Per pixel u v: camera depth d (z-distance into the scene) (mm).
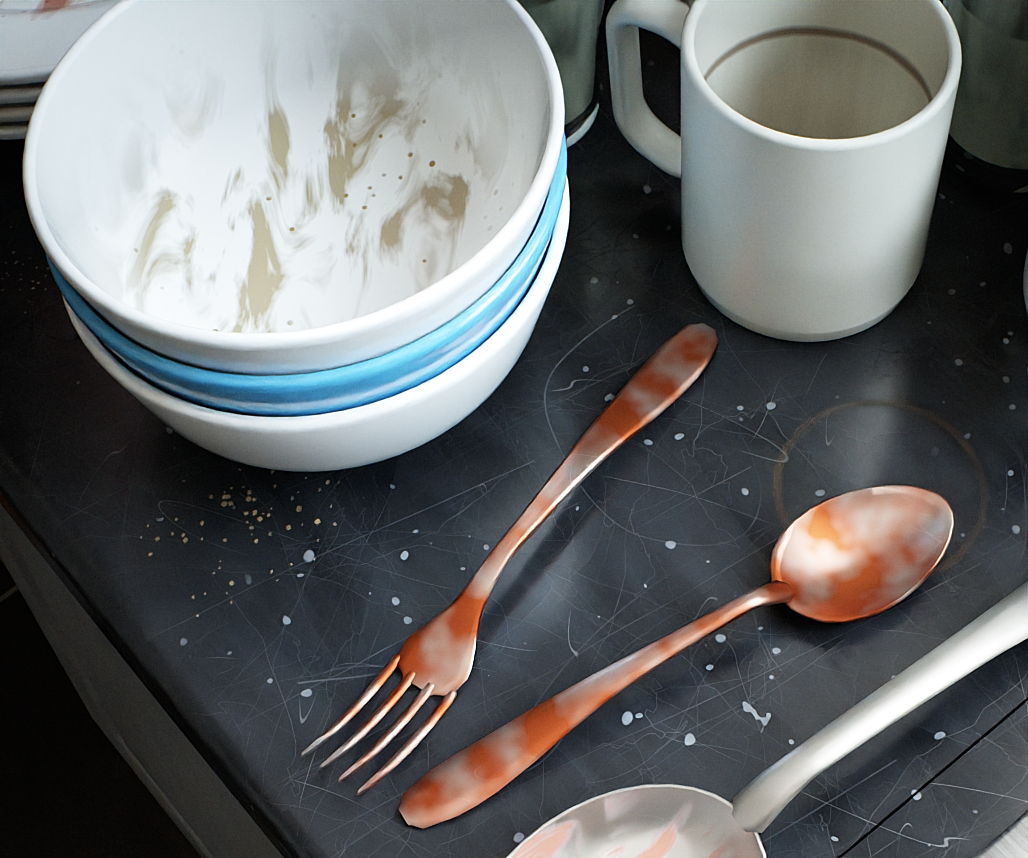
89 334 553
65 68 544
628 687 582
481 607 581
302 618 593
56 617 1144
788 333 622
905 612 590
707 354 624
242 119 596
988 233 645
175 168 589
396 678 584
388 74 594
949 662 555
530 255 536
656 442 614
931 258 641
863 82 612
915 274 623
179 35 572
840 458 611
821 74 616
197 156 592
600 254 644
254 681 585
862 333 629
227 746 579
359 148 599
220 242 588
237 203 593
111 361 548
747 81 613
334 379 522
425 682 581
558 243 561
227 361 516
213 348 507
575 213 651
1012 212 648
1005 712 576
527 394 622
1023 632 563
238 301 579
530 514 587
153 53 570
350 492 610
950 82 547
